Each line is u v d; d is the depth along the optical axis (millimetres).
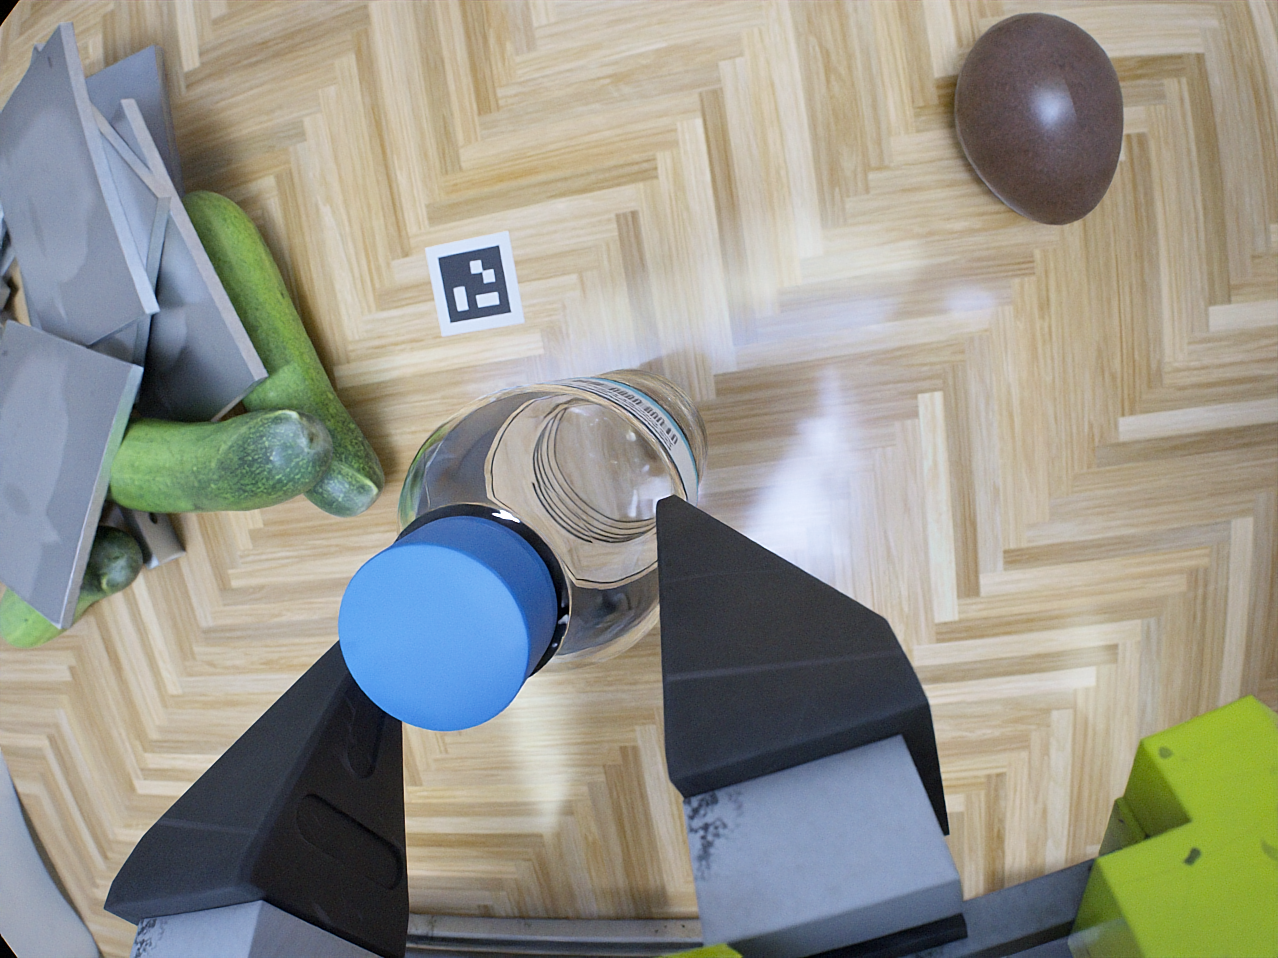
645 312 302
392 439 333
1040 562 301
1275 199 251
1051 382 283
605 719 351
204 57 304
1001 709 319
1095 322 275
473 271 309
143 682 395
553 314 308
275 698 380
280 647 372
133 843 434
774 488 311
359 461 302
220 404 295
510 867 382
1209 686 301
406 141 300
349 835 94
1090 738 316
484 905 393
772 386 301
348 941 85
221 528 360
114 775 420
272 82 302
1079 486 291
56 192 274
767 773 65
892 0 259
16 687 419
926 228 277
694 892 368
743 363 301
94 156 252
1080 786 322
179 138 315
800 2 264
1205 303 266
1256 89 242
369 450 311
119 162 253
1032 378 284
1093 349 278
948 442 295
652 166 288
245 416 262
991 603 308
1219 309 265
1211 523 285
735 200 286
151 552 337
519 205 299
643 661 340
